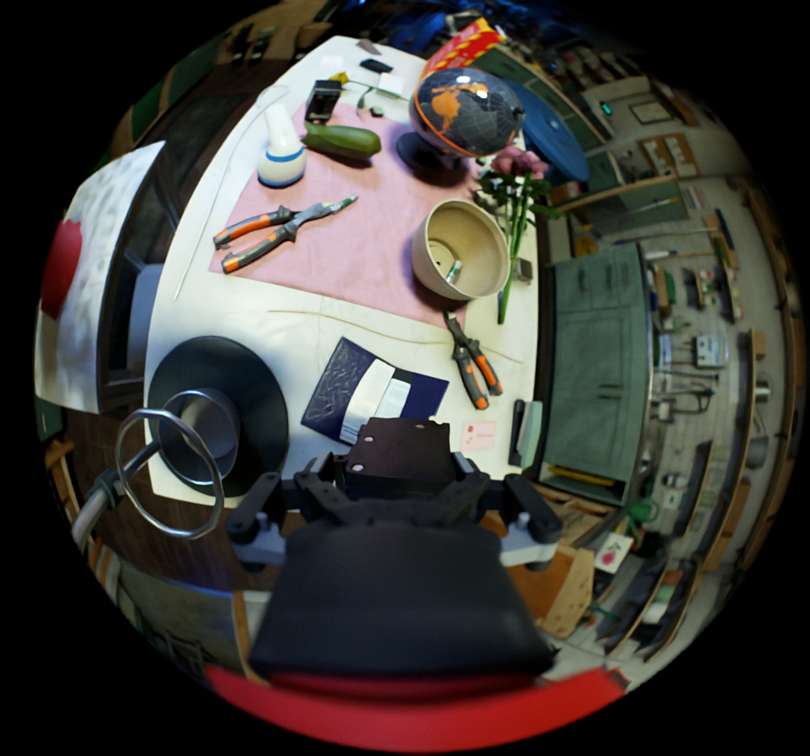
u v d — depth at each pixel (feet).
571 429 5.745
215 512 0.419
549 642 2.357
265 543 0.263
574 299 6.032
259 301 1.089
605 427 4.977
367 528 0.195
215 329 0.983
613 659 1.147
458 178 1.668
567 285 6.227
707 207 3.218
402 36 4.396
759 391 2.032
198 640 1.675
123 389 0.867
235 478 0.980
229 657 1.976
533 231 2.084
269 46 1.846
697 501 3.107
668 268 5.030
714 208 2.968
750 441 2.104
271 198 1.071
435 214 1.302
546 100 3.780
